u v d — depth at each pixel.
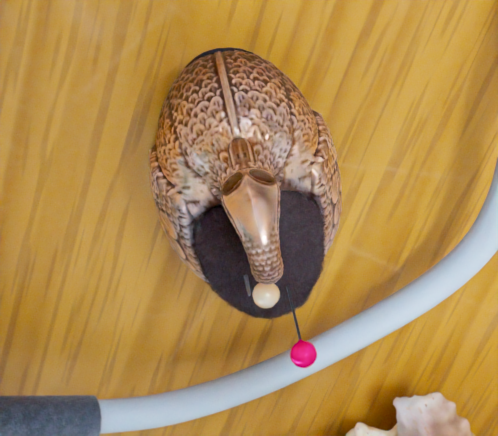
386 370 0.227
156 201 0.164
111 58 0.166
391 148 0.189
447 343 0.225
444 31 0.175
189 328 0.207
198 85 0.155
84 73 0.167
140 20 0.163
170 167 0.156
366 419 0.236
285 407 0.228
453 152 0.192
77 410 0.194
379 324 0.201
